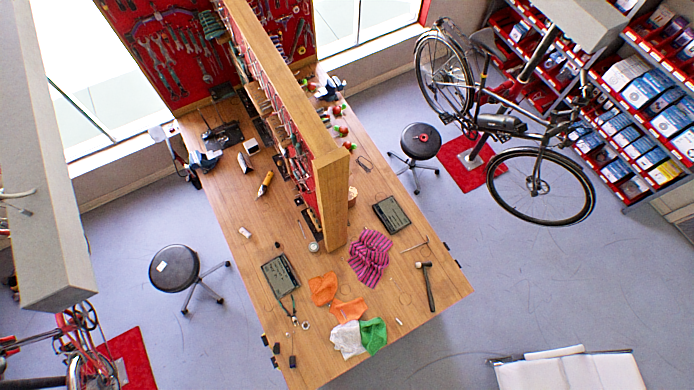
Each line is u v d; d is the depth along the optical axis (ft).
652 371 9.445
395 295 7.514
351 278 7.658
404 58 13.221
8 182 2.223
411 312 7.370
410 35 12.135
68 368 6.053
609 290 10.359
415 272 7.722
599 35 2.920
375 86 13.529
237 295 10.238
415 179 11.474
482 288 10.370
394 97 13.313
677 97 9.102
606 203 11.544
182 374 9.359
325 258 7.839
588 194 7.188
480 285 10.406
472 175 11.900
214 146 8.983
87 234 10.970
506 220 11.271
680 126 8.843
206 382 9.286
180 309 10.059
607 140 10.822
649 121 9.673
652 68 9.814
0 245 10.610
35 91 2.619
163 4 6.867
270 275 7.625
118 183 11.089
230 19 5.919
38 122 2.455
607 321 9.991
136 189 11.624
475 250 10.852
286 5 8.264
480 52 14.033
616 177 11.115
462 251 10.836
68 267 2.024
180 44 7.738
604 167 11.348
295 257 7.843
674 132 9.030
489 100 8.119
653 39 8.969
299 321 7.280
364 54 11.745
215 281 10.400
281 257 7.746
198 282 9.995
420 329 9.885
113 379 6.623
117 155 10.056
